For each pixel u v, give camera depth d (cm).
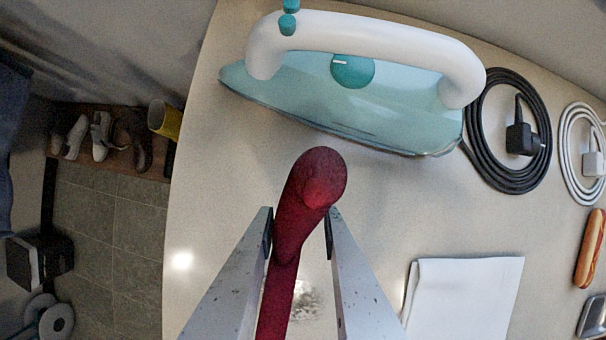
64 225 119.2
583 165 27.2
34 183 104.0
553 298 26.5
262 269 12.1
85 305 116.0
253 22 29.6
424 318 26.3
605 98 27.4
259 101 28.2
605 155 26.9
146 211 118.8
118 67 60.7
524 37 24.9
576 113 28.2
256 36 16.7
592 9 14.5
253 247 11.5
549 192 27.6
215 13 29.8
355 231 27.9
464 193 27.9
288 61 21.4
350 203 28.1
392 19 29.3
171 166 106.9
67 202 120.0
